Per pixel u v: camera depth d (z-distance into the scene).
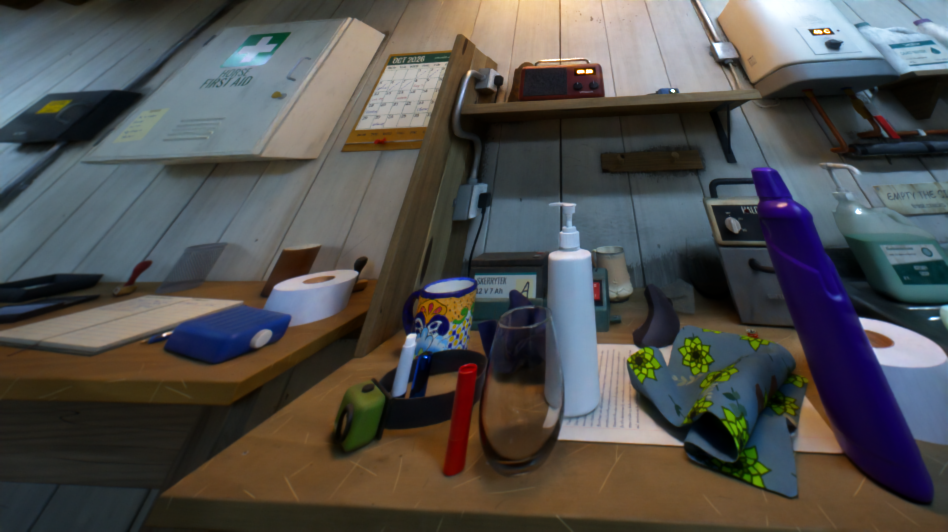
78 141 1.139
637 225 0.769
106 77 1.374
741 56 1.056
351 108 1.114
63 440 0.384
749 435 0.285
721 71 1.059
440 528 0.239
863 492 0.246
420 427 0.325
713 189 0.686
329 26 1.170
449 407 0.335
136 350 0.464
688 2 1.317
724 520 0.230
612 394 0.360
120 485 0.355
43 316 0.600
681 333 0.439
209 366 0.417
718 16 1.242
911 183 0.766
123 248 0.859
